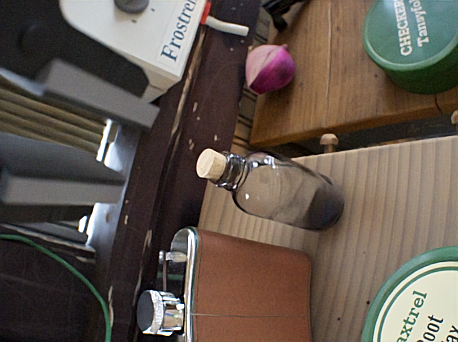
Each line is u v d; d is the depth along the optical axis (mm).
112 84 64
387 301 135
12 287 288
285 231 246
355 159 212
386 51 268
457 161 149
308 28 457
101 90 57
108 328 242
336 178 222
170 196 391
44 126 374
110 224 341
